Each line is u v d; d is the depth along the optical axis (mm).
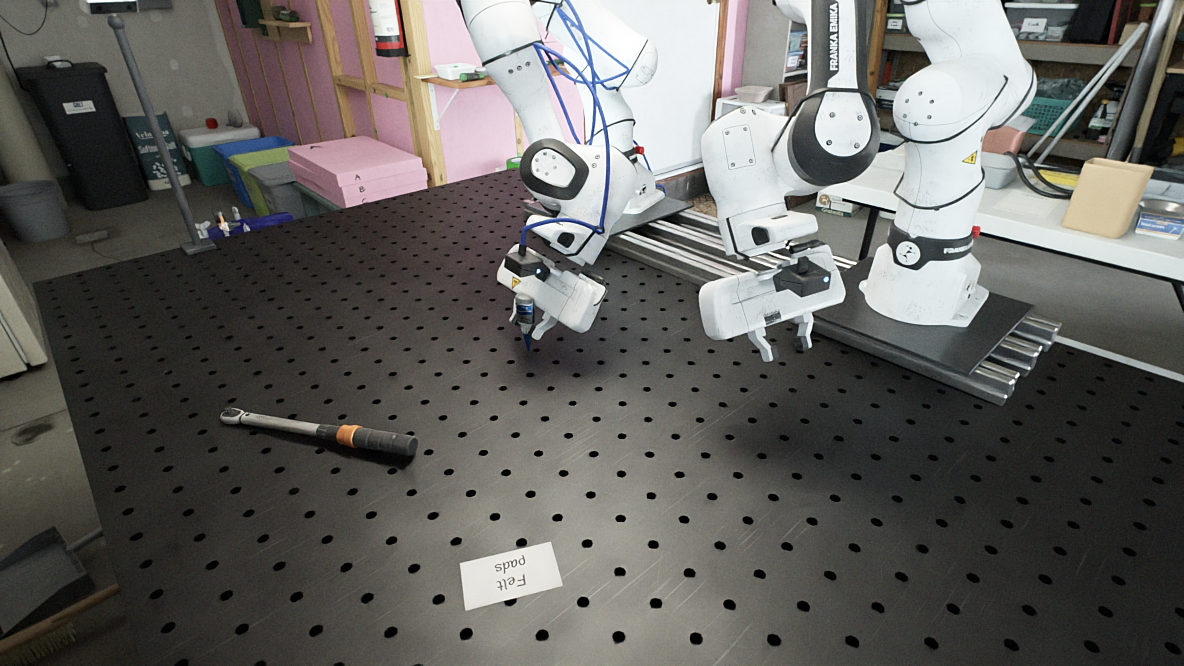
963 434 819
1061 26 3502
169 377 959
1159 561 640
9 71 3721
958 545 661
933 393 899
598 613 596
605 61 1260
